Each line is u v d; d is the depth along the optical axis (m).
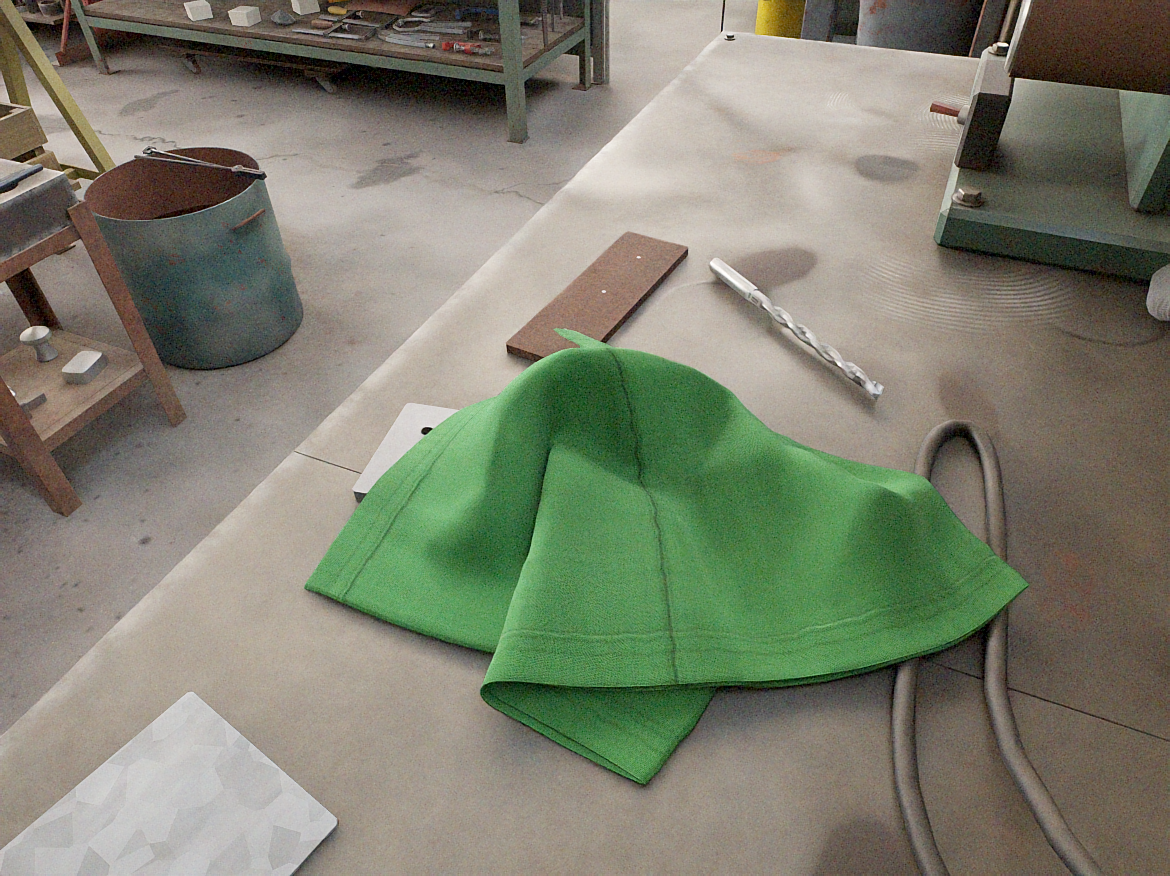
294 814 0.293
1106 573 0.367
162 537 1.587
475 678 0.334
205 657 0.344
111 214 1.920
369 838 0.288
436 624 0.348
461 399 0.467
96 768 0.309
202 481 1.699
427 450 0.418
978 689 0.326
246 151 2.947
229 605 0.363
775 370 0.481
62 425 1.579
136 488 1.688
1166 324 0.507
